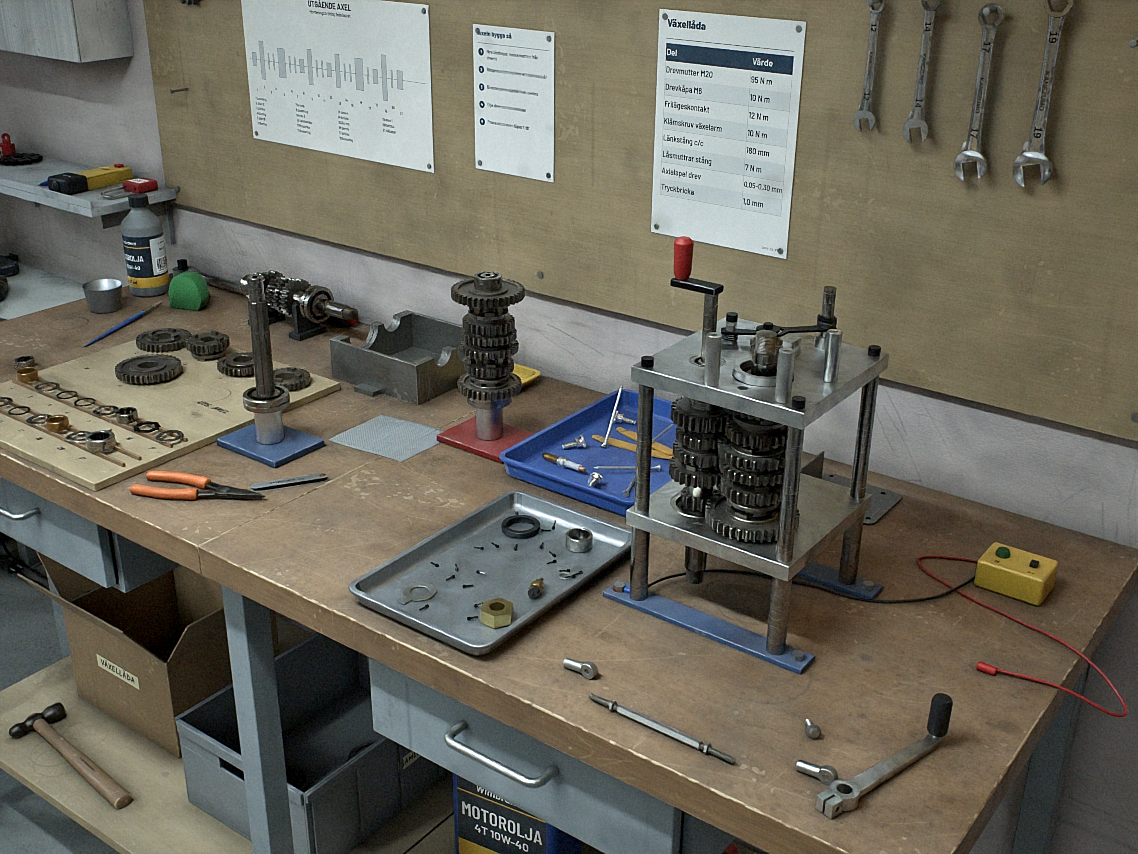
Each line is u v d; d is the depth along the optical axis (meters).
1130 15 1.309
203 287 2.243
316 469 1.674
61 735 2.227
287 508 1.573
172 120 2.310
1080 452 1.510
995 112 1.423
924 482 1.648
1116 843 1.651
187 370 1.956
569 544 1.474
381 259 2.124
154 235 2.276
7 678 2.742
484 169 1.899
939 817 1.077
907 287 1.555
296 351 2.070
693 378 1.241
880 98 1.498
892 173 1.519
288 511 1.566
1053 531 1.541
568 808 1.272
